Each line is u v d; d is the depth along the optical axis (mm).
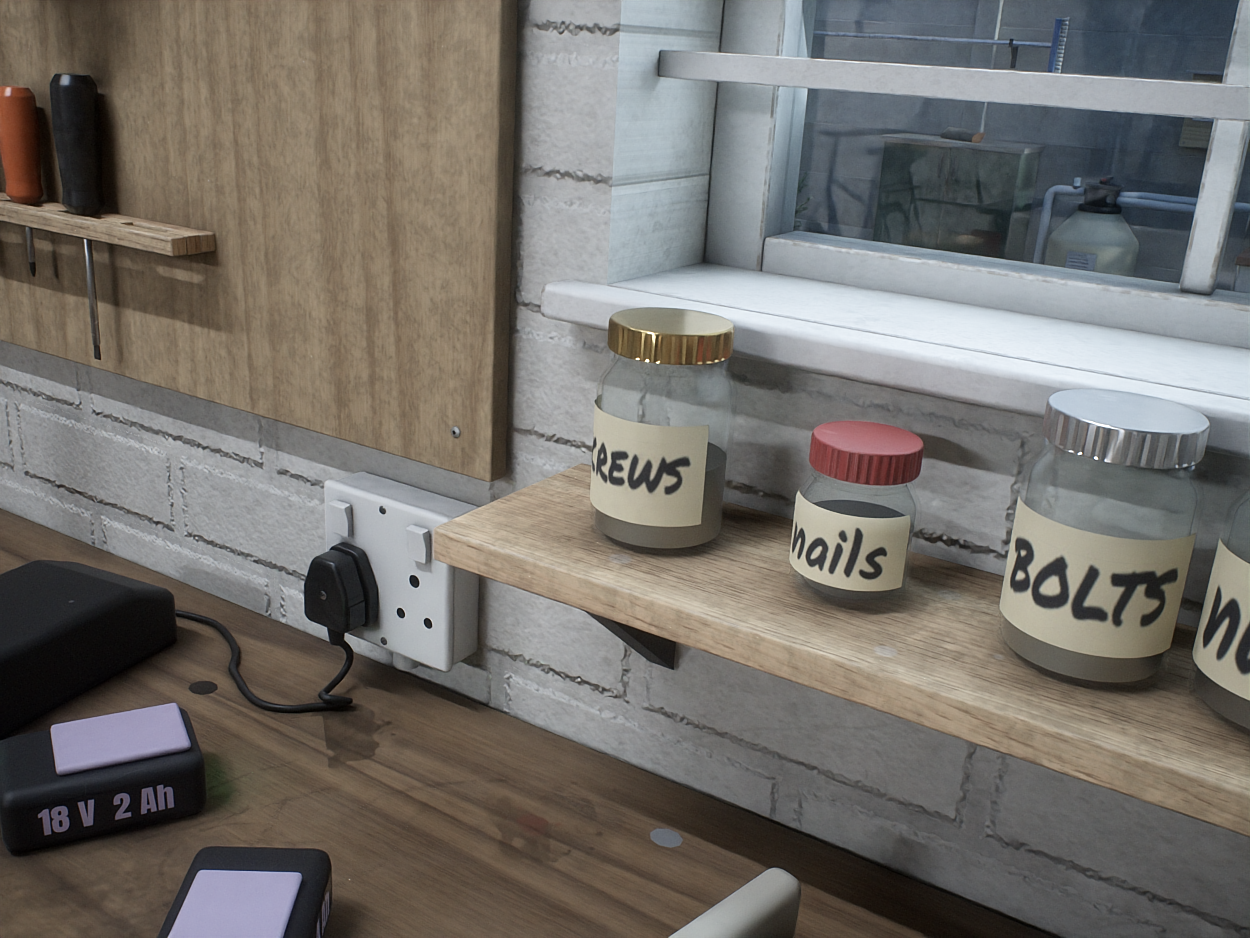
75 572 922
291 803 768
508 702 888
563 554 648
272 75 828
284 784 786
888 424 673
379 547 862
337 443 917
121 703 867
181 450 1022
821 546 594
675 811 782
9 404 1147
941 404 653
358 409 864
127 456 1066
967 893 720
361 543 871
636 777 816
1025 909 702
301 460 944
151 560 1086
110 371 1012
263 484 976
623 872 722
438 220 781
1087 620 525
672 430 624
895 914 700
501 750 837
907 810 728
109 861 706
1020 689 536
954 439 654
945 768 707
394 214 800
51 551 1102
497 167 746
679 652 791
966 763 699
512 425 819
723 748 792
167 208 921
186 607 1013
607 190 733
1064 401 536
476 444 812
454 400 812
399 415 844
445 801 778
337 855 722
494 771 813
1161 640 531
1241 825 474
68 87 899
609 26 704
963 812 708
